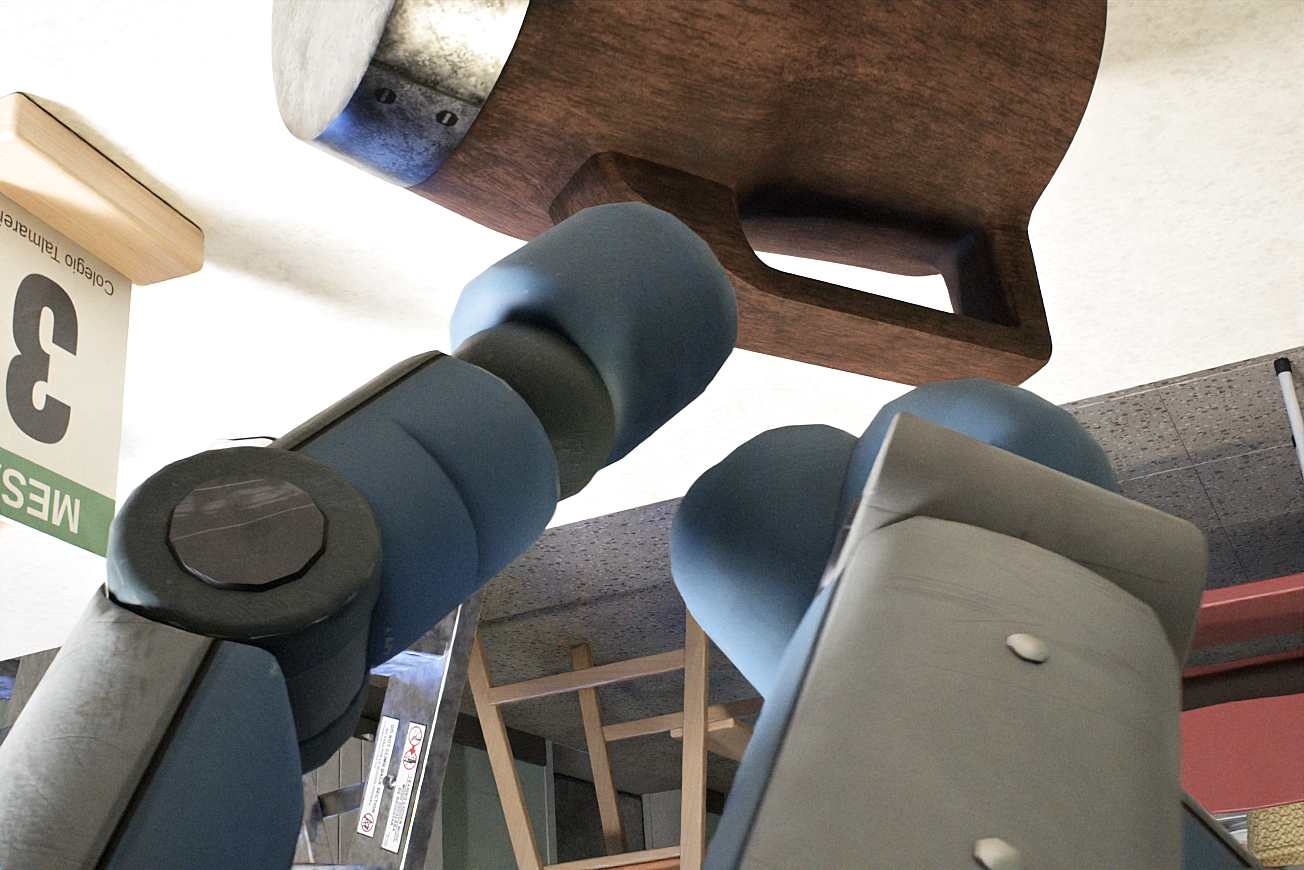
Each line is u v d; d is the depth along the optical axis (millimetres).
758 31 309
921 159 354
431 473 134
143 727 107
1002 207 372
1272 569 3425
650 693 4024
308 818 1642
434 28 293
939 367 354
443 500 134
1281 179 602
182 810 105
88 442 523
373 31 297
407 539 130
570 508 874
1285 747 2188
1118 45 513
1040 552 89
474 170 323
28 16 456
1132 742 76
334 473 130
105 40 469
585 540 2873
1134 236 635
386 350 675
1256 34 513
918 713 73
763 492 140
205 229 572
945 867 64
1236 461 2765
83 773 104
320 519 125
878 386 753
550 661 3648
